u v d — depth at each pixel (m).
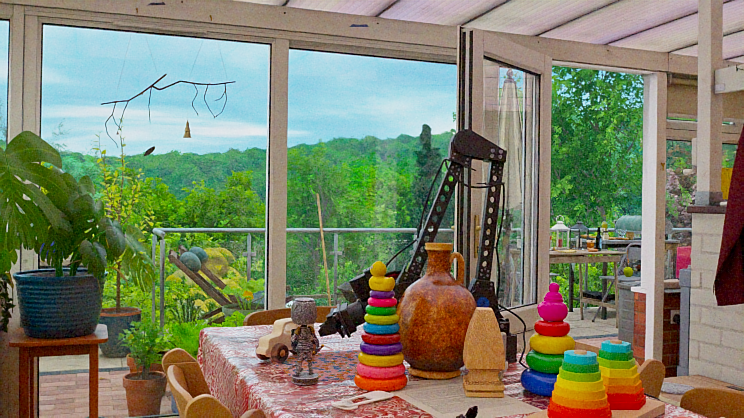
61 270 2.892
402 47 3.792
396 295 1.733
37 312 2.784
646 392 1.603
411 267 1.760
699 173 2.992
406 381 1.503
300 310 1.512
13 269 3.112
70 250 2.878
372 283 1.511
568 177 17.103
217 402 1.270
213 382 1.899
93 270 2.834
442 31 3.865
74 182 2.938
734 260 2.671
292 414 1.283
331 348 1.911
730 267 2.689
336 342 1.995
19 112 3.115
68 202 2.876
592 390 1.203
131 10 3.273
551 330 1.452
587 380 1.205
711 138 2.944
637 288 4.694
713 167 2.949
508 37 4.019
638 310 4.682
